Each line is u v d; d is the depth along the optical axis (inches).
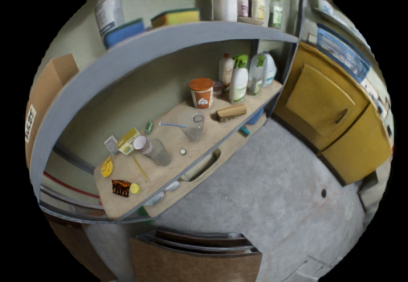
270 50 35.02
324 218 19.81
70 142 9.71
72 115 2.73
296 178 32.27
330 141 26.43
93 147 14.71
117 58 3.22
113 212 11.84
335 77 14.92
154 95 19.51
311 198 26.73
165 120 22.15
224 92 26.25
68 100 2.19
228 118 21.12
